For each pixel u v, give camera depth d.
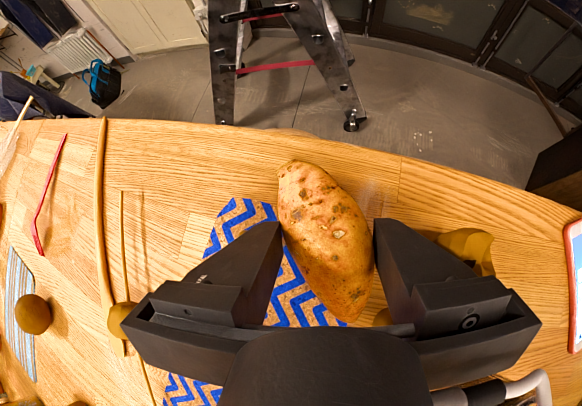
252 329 0.070
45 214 0.229
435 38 0.967
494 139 0.943
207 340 0.059
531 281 0.134
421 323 0.057
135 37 1.209
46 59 1.352
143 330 0.061
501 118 0.963
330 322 0.153
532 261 0.138
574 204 0.568
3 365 0.178
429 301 0.058
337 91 0.827
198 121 1.191
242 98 1.187
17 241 0.233
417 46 1.071
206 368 0.061
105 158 0.227
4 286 0.219
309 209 0.128
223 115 0.972
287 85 1.169
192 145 0.210
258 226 0.139
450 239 0.097
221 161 0.201
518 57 0.791
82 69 1.462
